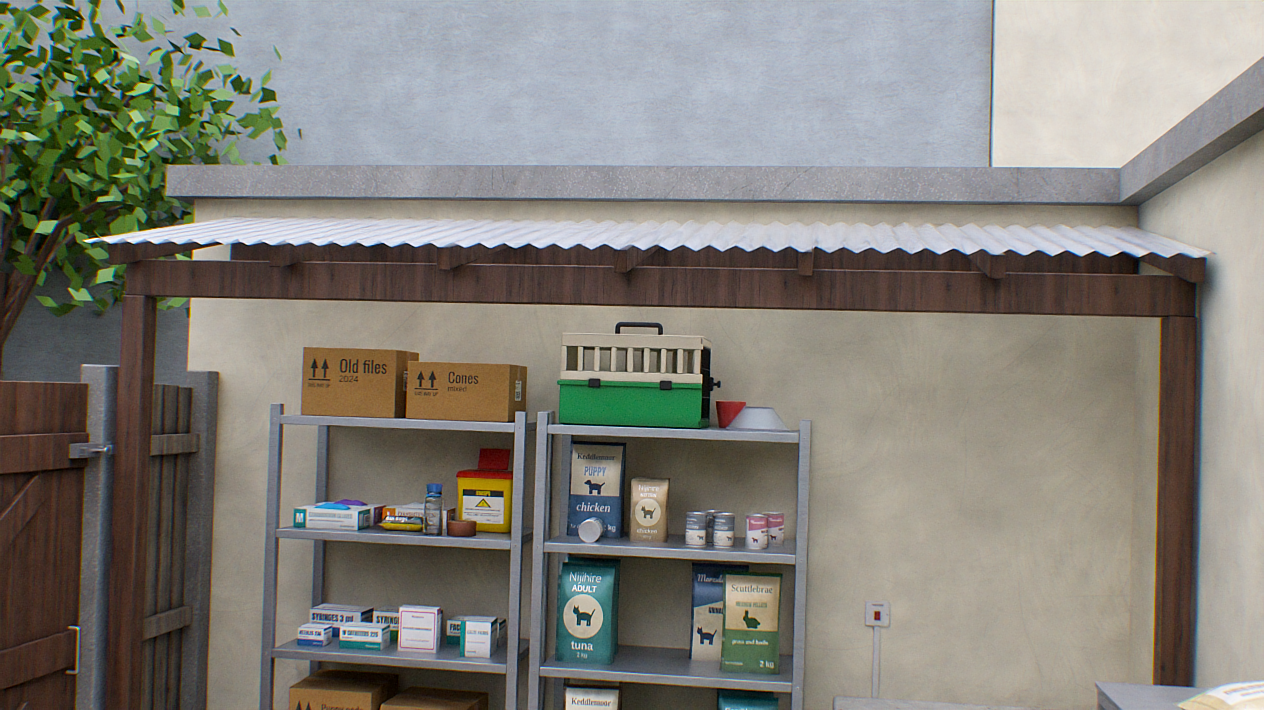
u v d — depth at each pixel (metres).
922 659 4.309
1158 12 7.868
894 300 3.622
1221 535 3.278
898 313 4.360
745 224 4.430
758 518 4.051
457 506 4.576
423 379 4.217
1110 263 4.215
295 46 8.833
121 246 3.874
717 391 4.447
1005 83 7.997
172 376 8.890
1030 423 4.281
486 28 8.625
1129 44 7.888
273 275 3.913
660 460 4.469
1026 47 7.984
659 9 8.446
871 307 3.632
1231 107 3.045
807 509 3.921
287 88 8.831
